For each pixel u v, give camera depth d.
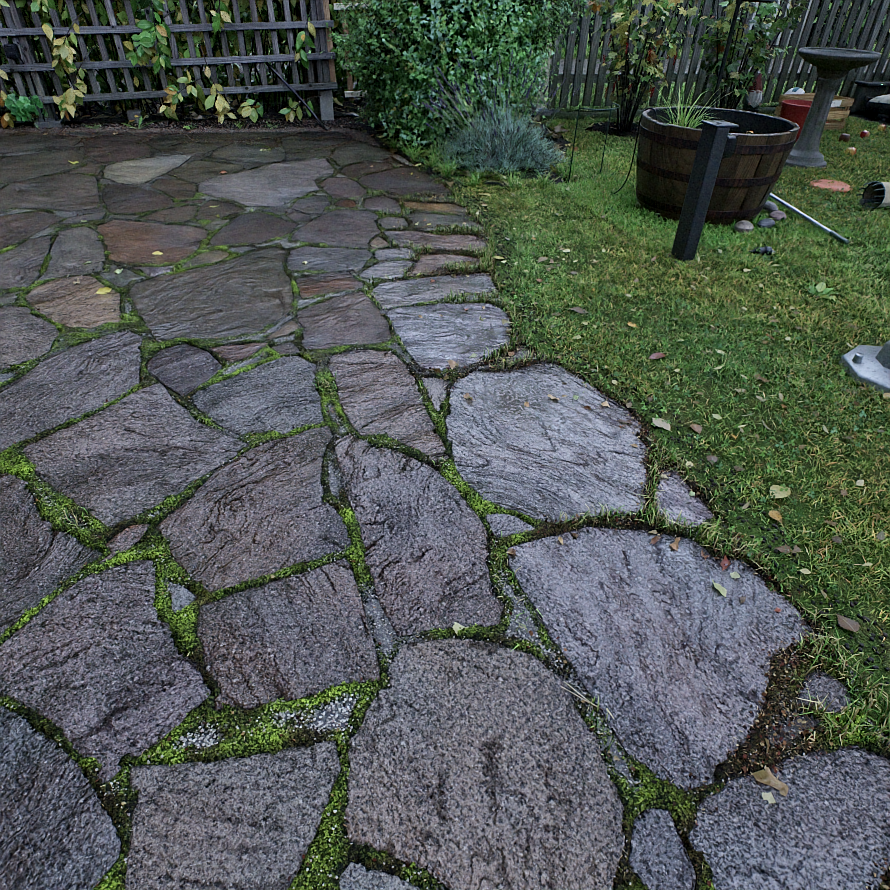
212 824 0.884
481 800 0.921
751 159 2.863
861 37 5.936
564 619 1.185
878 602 1.239
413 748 0.981
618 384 1.877
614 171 3.877
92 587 1.213
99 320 2.116
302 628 1.152
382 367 1.917
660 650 1.135
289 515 1.388
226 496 1.431
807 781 0.958
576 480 1.512
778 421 1.742
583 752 0.982
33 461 1.511
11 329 2.045
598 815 0.909
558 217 3.162
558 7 4.143
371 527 1.368
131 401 1.729
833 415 1.776
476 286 2.432
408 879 0.839
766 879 0.851
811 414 1.759
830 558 1.330
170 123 4.770
